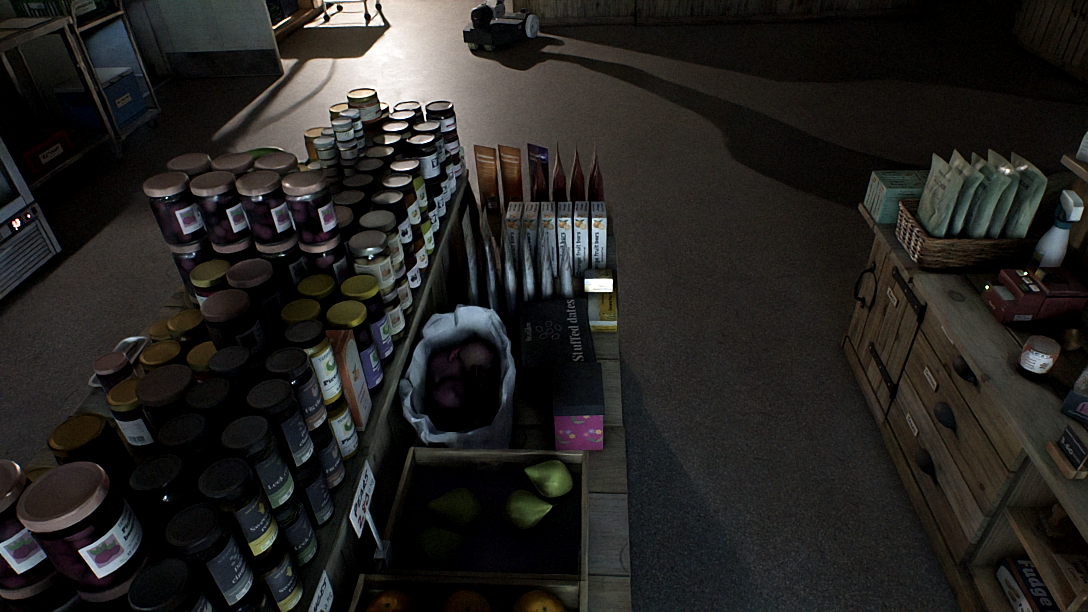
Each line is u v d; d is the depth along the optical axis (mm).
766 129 4383
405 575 982
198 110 5114
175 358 1120
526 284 1737
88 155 4490
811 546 1936
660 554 1935
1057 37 5014
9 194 3150
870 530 1970
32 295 3154
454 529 1122
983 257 1889
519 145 4335
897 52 5565
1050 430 1410
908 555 1901
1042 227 2090
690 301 2908
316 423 927
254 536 758
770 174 3858
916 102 4657
